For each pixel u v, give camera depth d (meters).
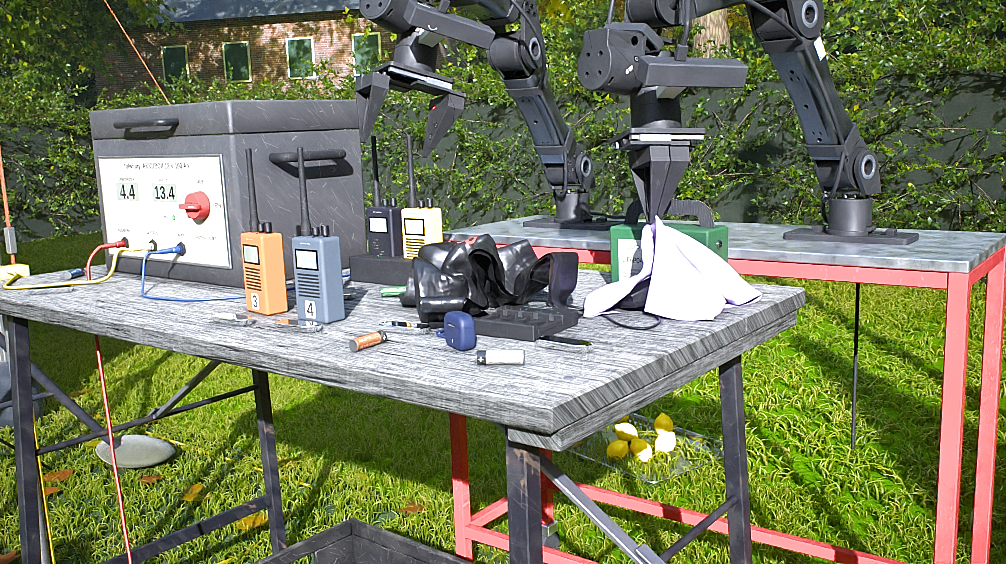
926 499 2.276
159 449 2.718
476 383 0.851
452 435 1.795
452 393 0.845
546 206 6.461
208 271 1.464
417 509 2.347
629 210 1.280
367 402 3.307
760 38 1.287
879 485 2.407
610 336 1.015
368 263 1.417
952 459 1.229
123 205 1.585
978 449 1.482
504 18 1.458
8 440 3.016
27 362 1.561
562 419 0.792
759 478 2.466
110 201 1.610
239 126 1.381
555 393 0.810
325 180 1.524
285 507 2.427
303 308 1.153
